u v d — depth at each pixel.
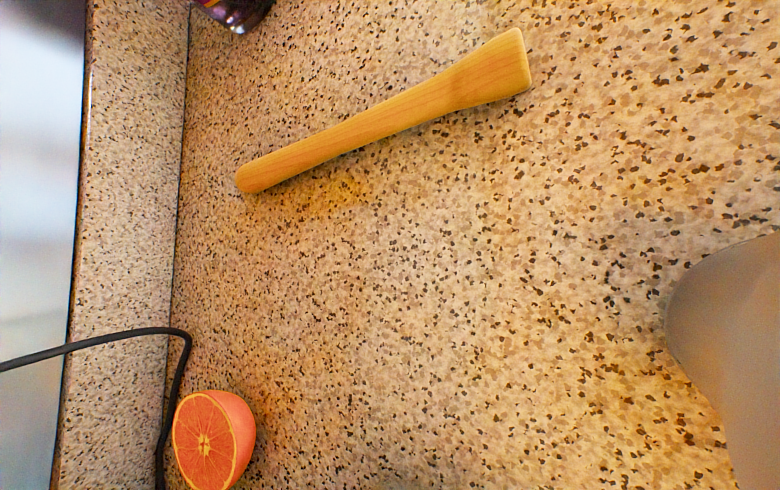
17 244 0.243
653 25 0.151
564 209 0.164
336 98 0.236
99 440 0.281
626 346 0.150
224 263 0.289
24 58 0.243
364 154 0.223
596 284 0.157
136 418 0.303
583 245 0.160
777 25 0.133
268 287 0.261
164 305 0.318
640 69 0.152
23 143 0.244
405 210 0.206
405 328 0.203
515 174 0.176
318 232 0.239
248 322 0.271
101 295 0.275
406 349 0.202
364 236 0.220
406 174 0.207
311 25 0.250
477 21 0.189
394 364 0.206
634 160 0.152
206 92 0.311
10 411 0.246
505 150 0.179
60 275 0.263
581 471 0.157
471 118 0.189
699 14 0.144
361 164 0.223
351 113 0.229
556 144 0.167
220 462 0.234
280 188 0.259
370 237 0.218
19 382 0.248
